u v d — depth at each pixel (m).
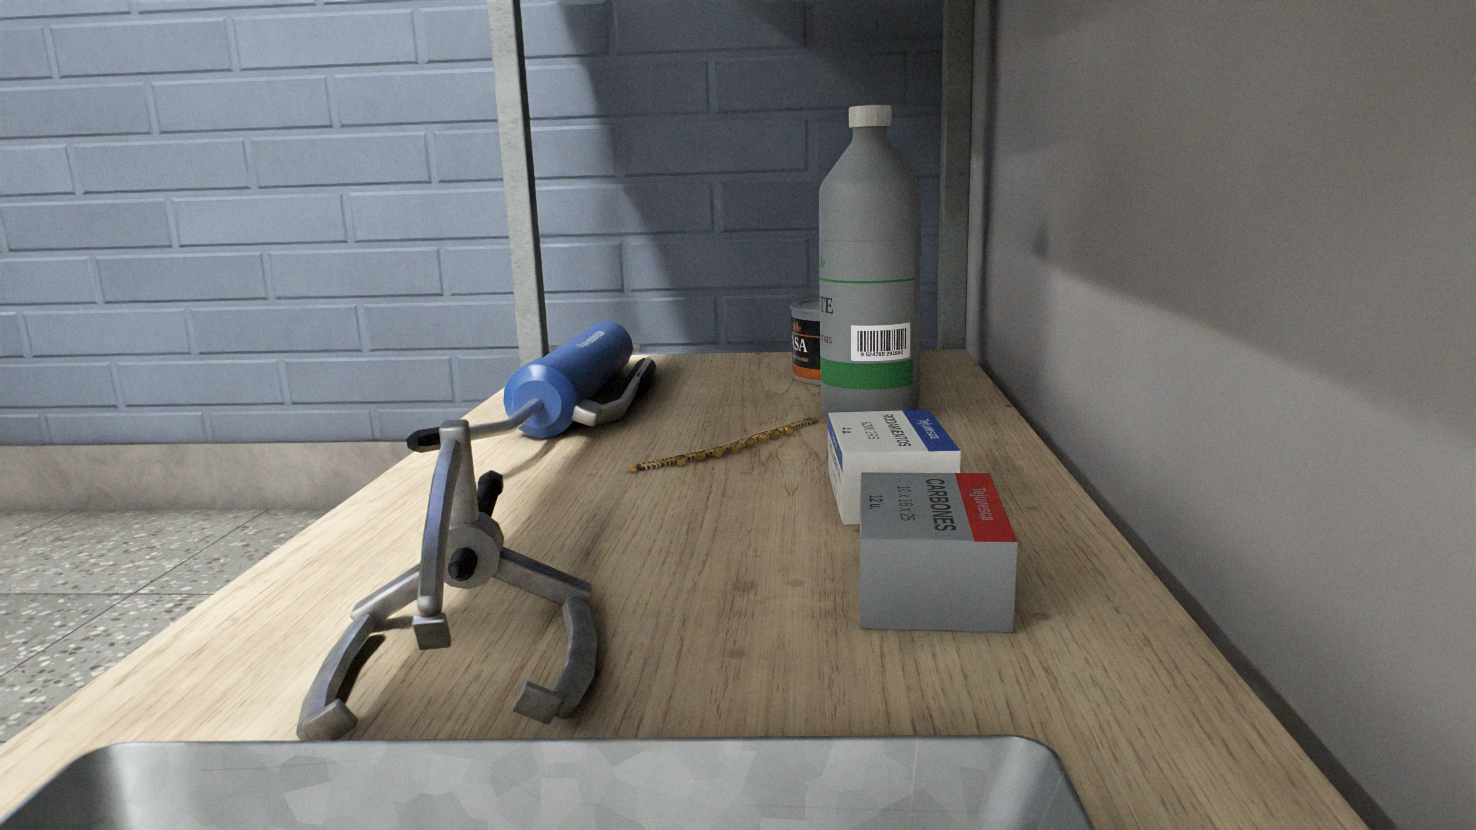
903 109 1.220
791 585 0.499
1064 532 0.558
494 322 1.326
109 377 1.386
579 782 0.294
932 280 1.271
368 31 1.241
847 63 1.211
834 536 0.563
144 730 0.384
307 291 1.334
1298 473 0.399
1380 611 0.342
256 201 1.307
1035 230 0.866
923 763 0.291
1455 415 0.301
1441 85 0.305
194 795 0.298
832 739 0.294
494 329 1.329
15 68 1.284
